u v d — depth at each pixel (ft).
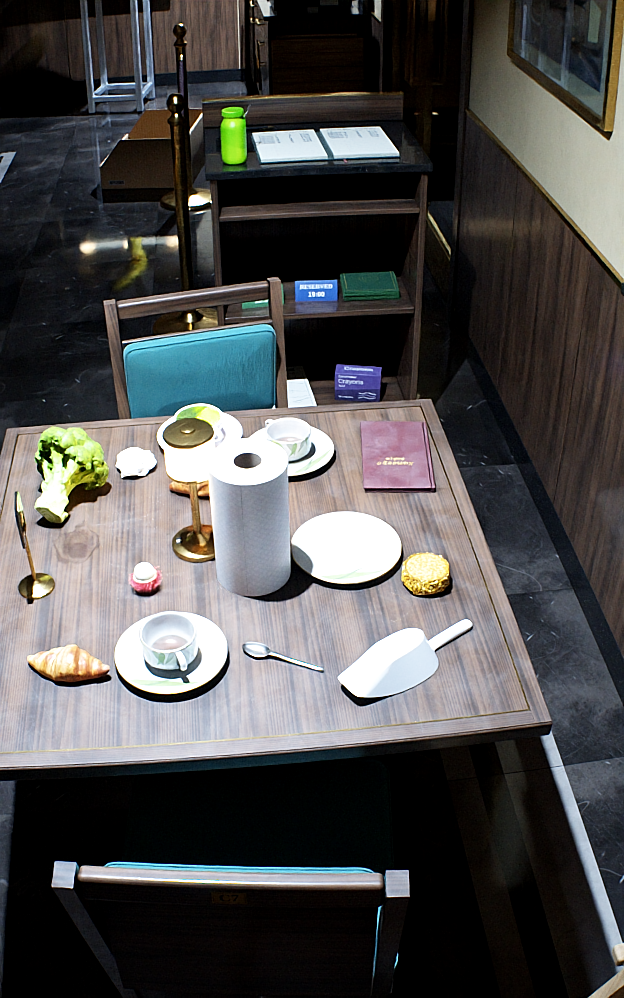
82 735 4.655
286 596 5.436
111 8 22.194
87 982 5.996
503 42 9.577
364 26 16.832
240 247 10.940
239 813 5.334
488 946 6.233
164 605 5.379
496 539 9.627
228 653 5.099
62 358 12.475
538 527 9.767
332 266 10.881
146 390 7.660
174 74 23.475
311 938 4.001
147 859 5.095
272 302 7.660
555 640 8.540
